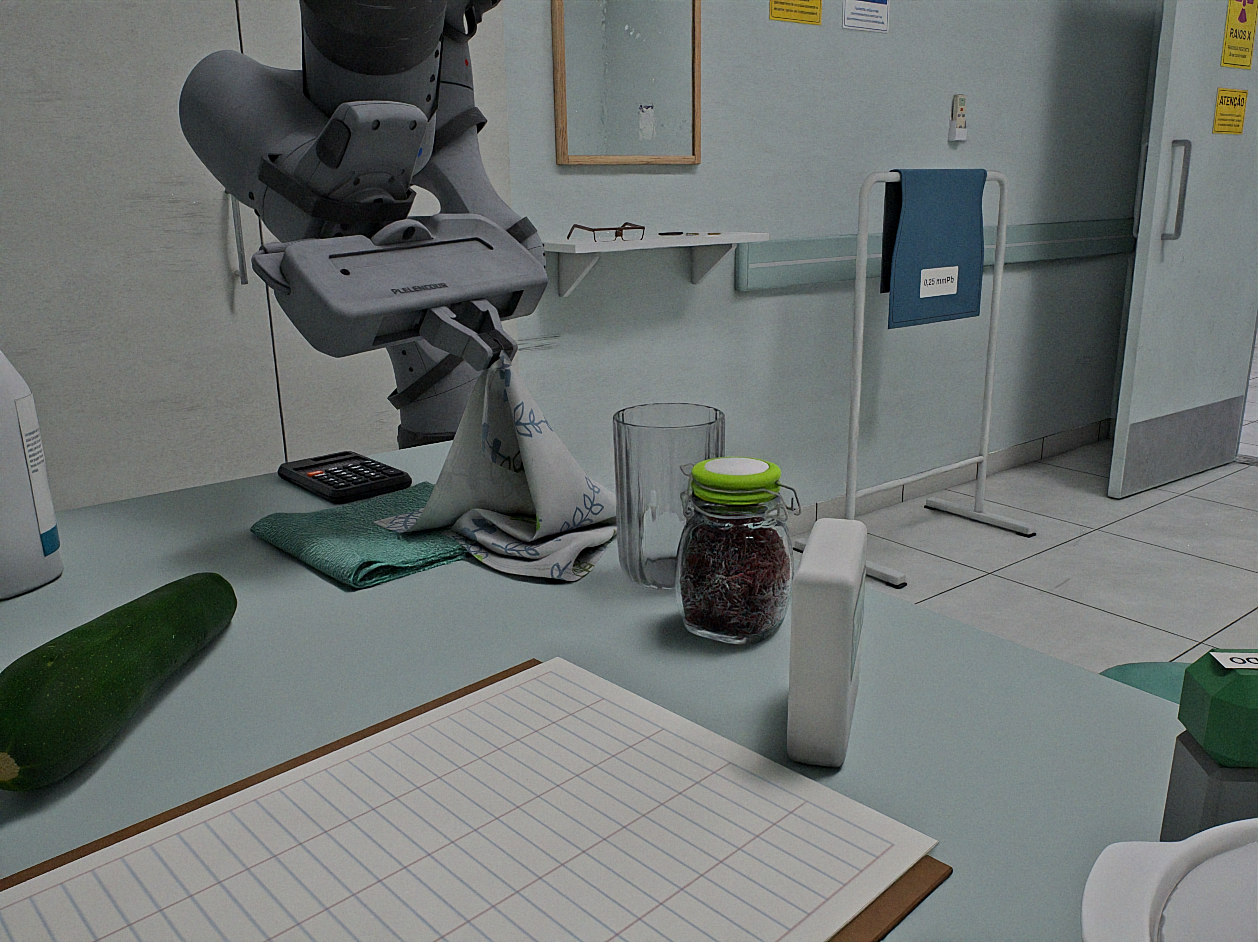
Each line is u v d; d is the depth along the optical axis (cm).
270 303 164.7
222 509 75.4
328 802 38.3
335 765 40.8
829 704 39.7
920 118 321.1
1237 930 21.9
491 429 65.0
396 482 78.9
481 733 43.1
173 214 152.9
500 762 40.9
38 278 143.8
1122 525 329.3
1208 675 32.2
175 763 41.9
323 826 36.9
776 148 286.4
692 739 42.3
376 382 179.0
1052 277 387.2
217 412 163.3
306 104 69.6
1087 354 415.4
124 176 147.7
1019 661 49.5
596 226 255.1
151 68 146.8
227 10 151.3
